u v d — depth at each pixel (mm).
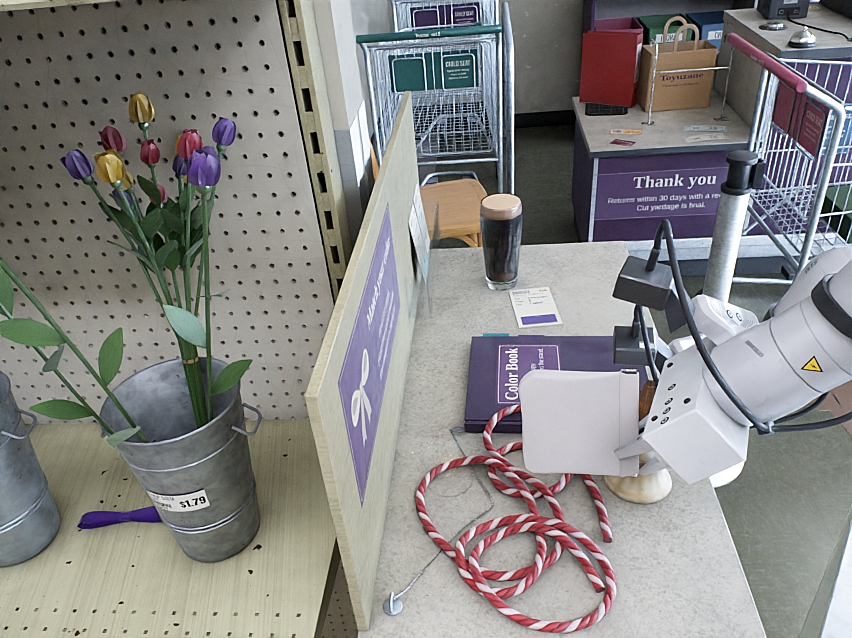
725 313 590
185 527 830
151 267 777
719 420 555
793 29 2587
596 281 1285
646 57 2864
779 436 2150
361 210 945
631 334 749
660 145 2607
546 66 4458
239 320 992
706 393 567
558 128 4622
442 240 3440
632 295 566
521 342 1112
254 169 856
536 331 1169
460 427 981
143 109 730
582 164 3010
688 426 553
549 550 806
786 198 2148
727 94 2930
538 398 661
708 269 1763
